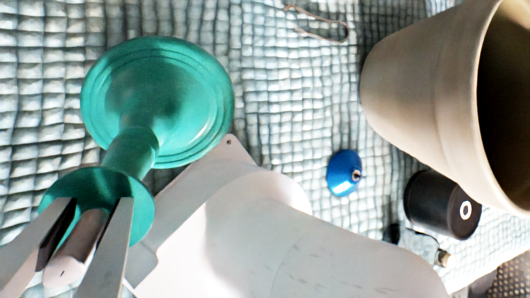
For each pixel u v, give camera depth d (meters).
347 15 0.581
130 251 0.375
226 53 0.467
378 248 0.280
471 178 0.420
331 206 0.544
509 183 0.520
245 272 0.322
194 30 0.445
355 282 0.257
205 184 0.394
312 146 0.530
